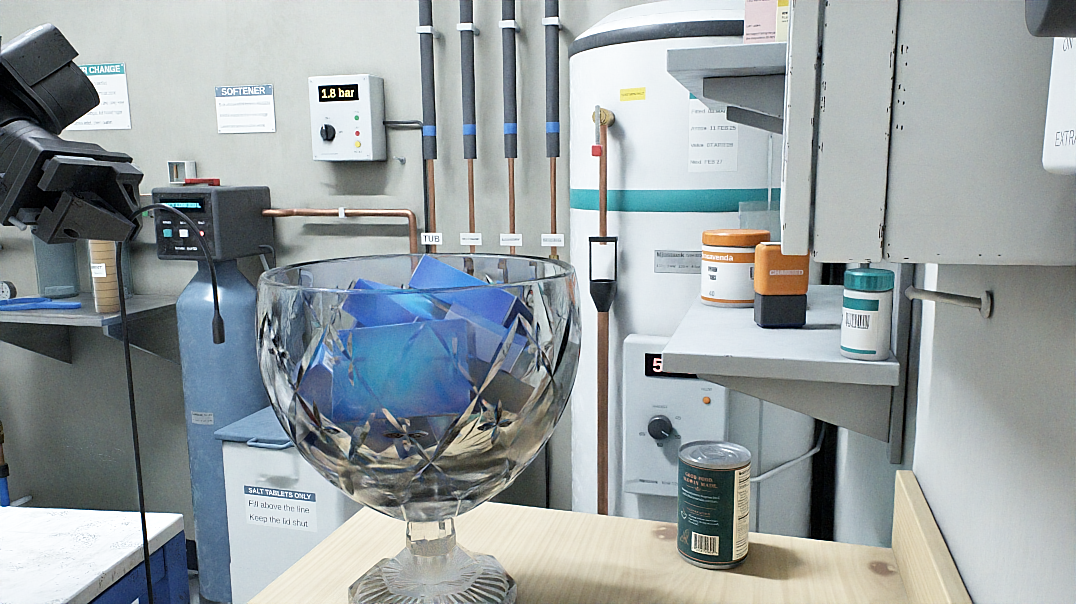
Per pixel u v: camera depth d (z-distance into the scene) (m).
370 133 2.098
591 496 1.647
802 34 0.364
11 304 2.338
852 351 0.776
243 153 2.315
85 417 2.645
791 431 1.543
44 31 0.667
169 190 2.067
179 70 2.331
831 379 0.779
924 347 0.737
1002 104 0.344
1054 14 0.241
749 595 0.693
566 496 2.198
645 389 1.468
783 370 0.790
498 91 2.069
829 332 0.908
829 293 1.191
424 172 2.144
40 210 0.639
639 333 1.500
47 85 0.671
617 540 0.798
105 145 2.448
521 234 2.026
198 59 2.307
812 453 1.604
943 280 0.666
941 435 0.652
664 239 1.450
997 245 0.353
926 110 0.353
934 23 0.347
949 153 0.353
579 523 0.837
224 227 2.068
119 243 0.662
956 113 0.350
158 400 2.548
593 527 0.827
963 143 0.351
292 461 1.923
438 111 2.125
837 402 0.841
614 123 1.473
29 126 0.652
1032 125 0.342
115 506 2.670
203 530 2.219
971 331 0.567
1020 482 0.447
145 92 2.376
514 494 2.243
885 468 0.953
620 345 1.530
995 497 0.494
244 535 2.000
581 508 1.693
